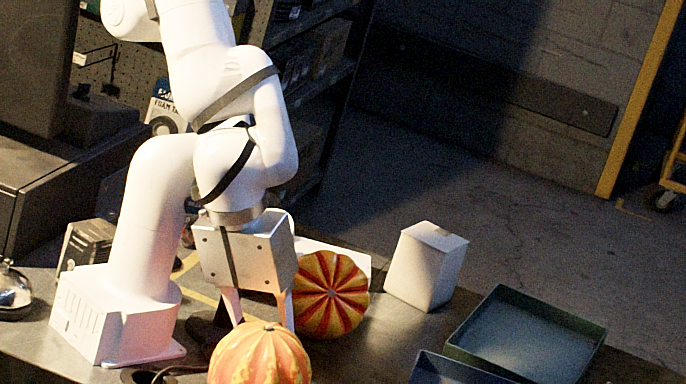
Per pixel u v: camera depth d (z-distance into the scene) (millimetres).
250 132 1764
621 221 6155
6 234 2019
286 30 4254
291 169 1769
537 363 2214
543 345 2280
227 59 1764
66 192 2127
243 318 1931
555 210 6047
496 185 6128
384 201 5584
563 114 6264
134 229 1846
